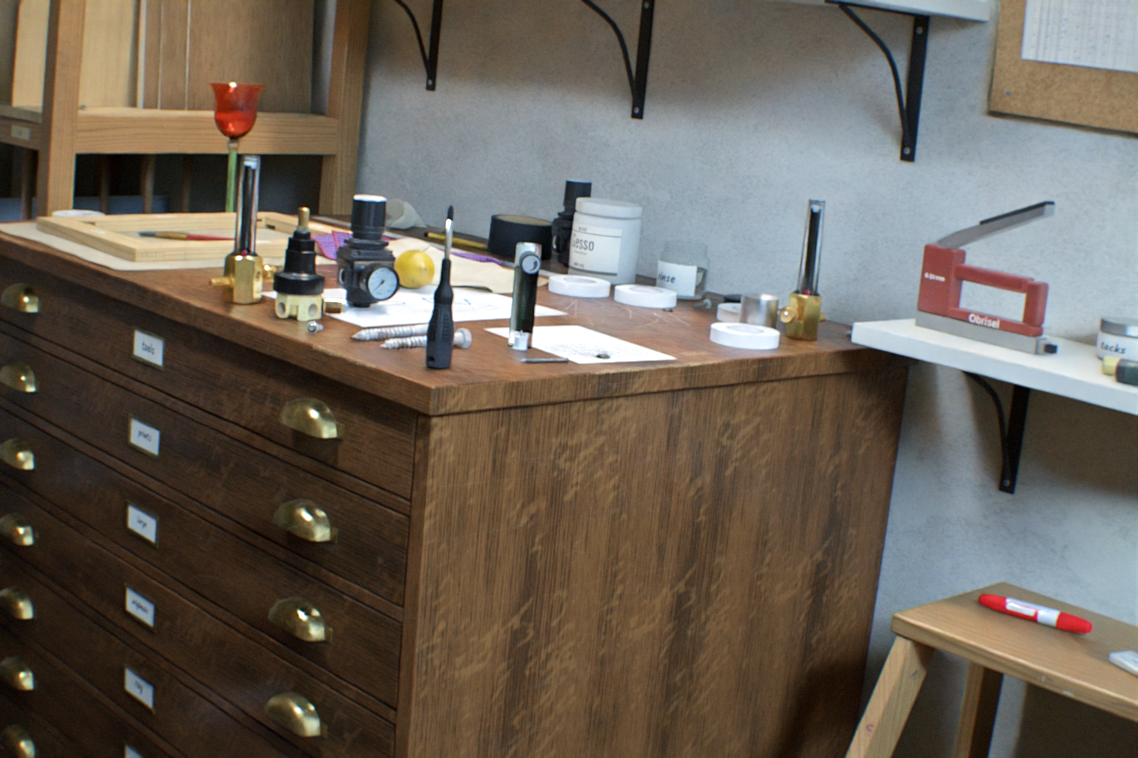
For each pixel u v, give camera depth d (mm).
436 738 1683
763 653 2013
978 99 2018
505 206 2672
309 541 1760
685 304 2190
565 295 2170
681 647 1907
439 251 2248
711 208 2354
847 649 2130
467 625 1679
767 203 2279
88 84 2714
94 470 2116
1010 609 1847
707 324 2052
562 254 2408
